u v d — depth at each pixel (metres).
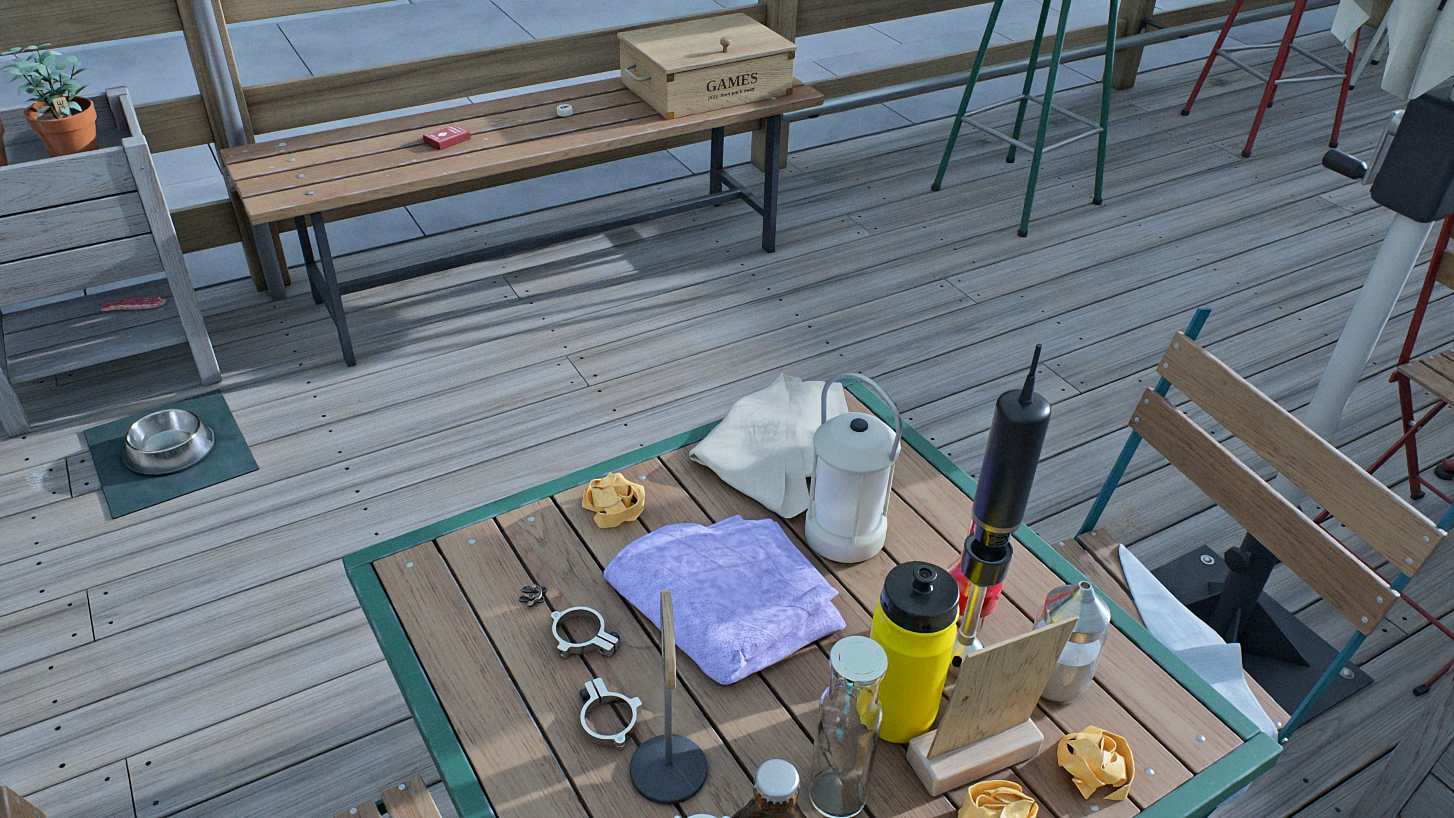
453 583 1.192
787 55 2.908
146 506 2.317
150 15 2.513
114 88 2.492
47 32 2.432
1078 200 3.533
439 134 2.685
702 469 1.349
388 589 1.183
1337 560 1.311
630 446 2.520
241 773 1.835
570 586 1.193
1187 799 1.009
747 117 2.906
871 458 1.143
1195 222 3.438
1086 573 1.610
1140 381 2.771
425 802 1.292
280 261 2.960
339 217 3.010
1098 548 1.651
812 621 1.134
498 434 2.541
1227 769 1.035
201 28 2.497
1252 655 2.080
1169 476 2.490
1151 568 2.263
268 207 2.416
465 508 2.346
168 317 2.635
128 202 2.333
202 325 2.562
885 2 3.522
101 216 2.321
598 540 1.249
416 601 1.171
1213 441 1.460
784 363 2.791
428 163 2.604
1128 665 1.130
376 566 1.209
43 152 2.420
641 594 1.159
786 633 1.113
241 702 1.946
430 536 1.245
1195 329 1.494
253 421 2.553
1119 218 3.446
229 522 2.294
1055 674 1.061
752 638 1.099
